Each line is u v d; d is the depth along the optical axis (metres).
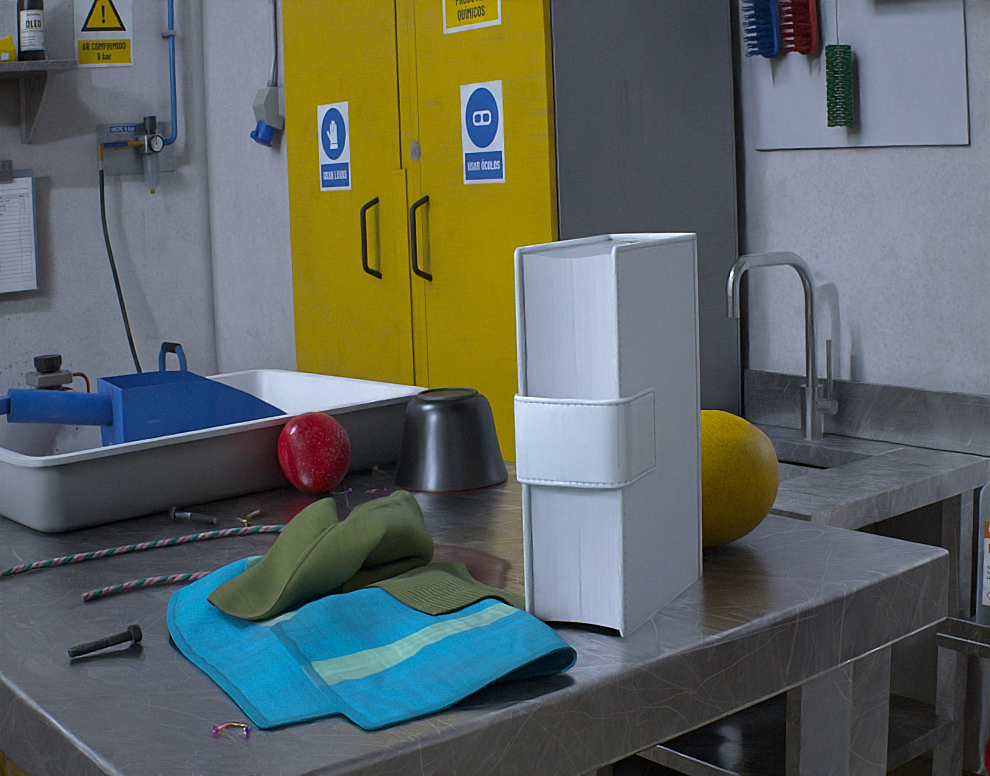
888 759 2.172
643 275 0.689
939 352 2.364
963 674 2.291
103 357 4.266
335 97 2.860
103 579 0.823
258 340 4.277
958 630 2.038
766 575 0.772
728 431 0.809
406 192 2.689
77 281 4.191
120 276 4.280
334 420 1.028
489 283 2.521
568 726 0.618
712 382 2.644
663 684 0.654
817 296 2.570
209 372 4.501
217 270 4.449
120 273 4.279
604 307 0.670
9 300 4.058
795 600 0.724
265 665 0.646
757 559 0.805
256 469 1.037
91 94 4.165
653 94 2.494
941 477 2.149
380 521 0.733
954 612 2.267
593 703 0.626
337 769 0.545
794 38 2.486
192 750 0.562
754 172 2.658
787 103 2.562
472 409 1.032
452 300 2.614
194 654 0.678
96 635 0.716
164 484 0.985
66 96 4.114
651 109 2.494
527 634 0.643
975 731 2.370
